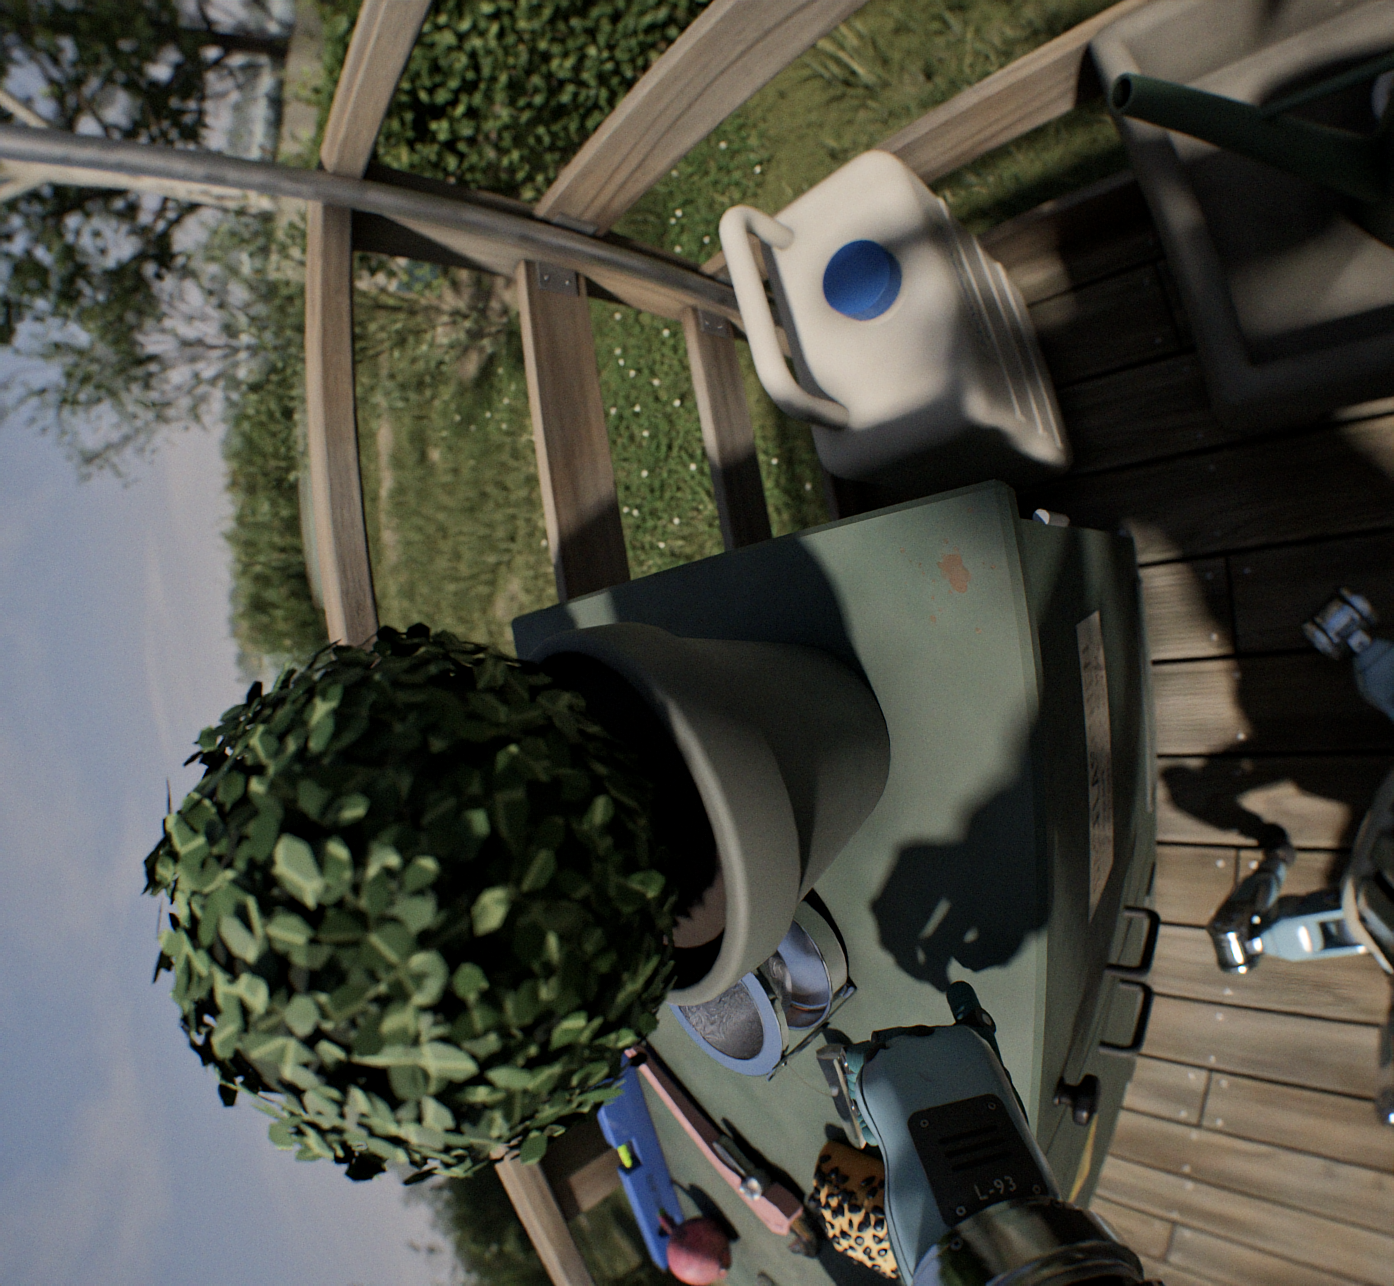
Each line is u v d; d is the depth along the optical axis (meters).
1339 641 0.389
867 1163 0.291
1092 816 0.327
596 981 0.114
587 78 1.478
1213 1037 0.666
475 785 0.115
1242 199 0.341
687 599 0.343
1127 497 0.711
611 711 0.213
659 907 0.151
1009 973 0.224
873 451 0.517
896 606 0.245
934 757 0.242
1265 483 0.568
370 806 0.103
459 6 1.104
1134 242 0.613
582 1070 0.111
